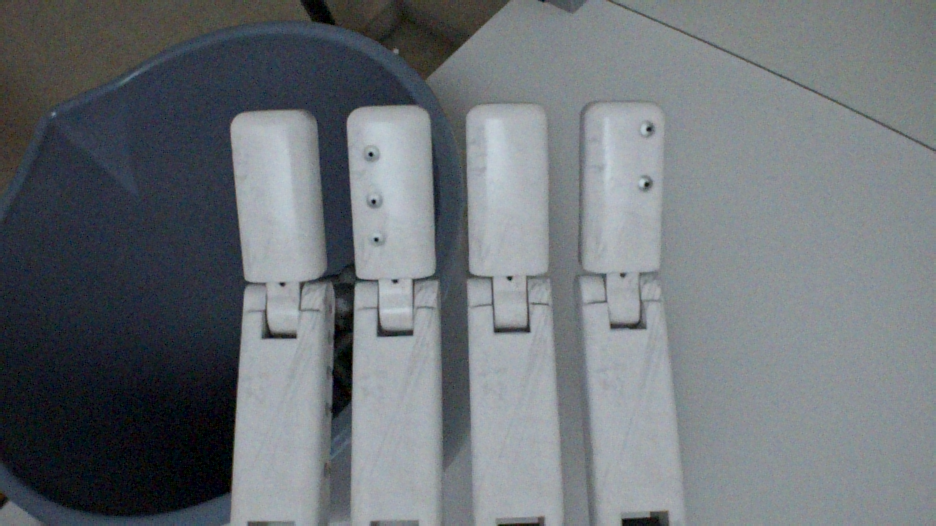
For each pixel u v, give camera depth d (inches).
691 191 23.93
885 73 21.60
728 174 23.89
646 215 4.63
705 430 20.03
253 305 4.81
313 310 4.80
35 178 16.68
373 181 4.55
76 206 17.68
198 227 20.87
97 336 18.32
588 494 4.66
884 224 21.60
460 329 15.55
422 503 4.32
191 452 19.71
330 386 4.91
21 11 46.56
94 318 18.34
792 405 19.72
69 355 17.17
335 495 14.36
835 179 22.79
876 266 21.02
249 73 17.73
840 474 18.48
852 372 19.71
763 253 22.19
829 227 22.04
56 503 11.76
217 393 22.31
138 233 19.46
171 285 20.82
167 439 19.14
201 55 17.25
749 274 21.98
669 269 22.75
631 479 4.36
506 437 4.45
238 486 4.36
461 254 15.79
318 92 17.82
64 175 17.36
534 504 4.31
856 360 19.84
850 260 21.34
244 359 4.64
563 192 25.18
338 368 22.04
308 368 4.61
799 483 18.66
